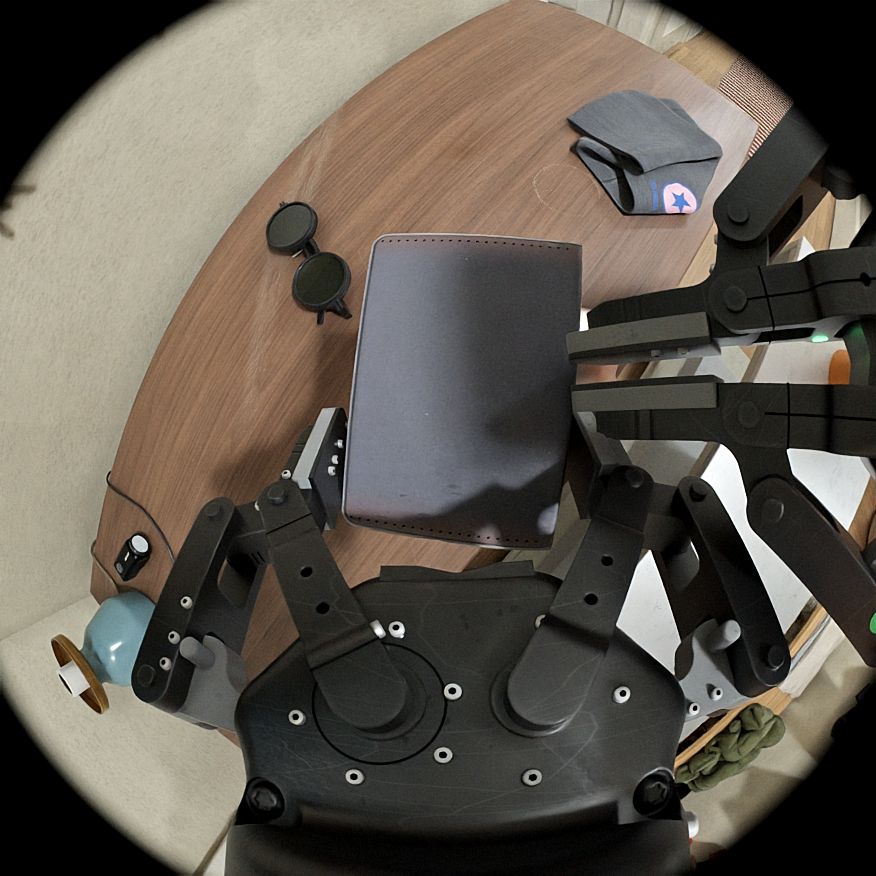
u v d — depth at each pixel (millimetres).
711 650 51
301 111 267
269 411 312
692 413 65
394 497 114
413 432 113
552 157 258
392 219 282
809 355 368
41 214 112
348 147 278
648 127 219
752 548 413
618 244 261
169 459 333
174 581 67
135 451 340
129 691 358
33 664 227
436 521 112
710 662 50
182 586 67
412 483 113
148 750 293
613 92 215
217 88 166
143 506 346
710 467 415
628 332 71
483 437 109
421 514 113
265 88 205
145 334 323
